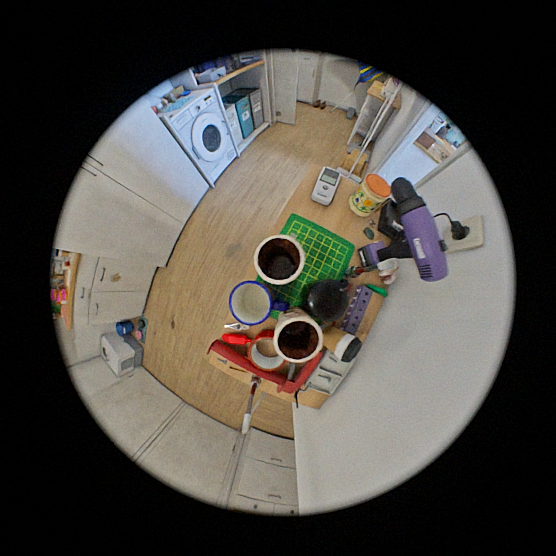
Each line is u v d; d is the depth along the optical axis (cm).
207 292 121.7
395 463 7.1
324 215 33.8
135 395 79.2
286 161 126.8
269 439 102.8
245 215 124.3
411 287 24.2
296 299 32.7
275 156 127.3
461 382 7.1
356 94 96.2
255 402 116.5
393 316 26.5
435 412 8.0
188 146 69.3
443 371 10.2
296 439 28.9
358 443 14.3
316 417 29.7
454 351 10.0
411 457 6.3
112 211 46.3
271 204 124.4
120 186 43.4
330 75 80.8
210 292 121.7
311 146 127.7
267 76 63.4
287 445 100.6
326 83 95.7
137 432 49.8
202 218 124.9
